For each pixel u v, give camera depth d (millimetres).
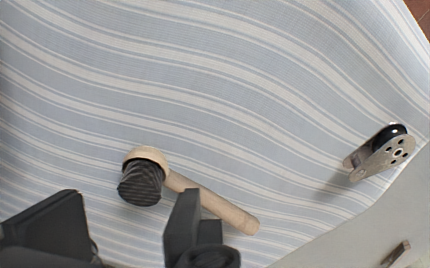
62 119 155
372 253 288
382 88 137
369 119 152
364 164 156
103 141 166
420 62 126
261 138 162
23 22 114
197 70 134
